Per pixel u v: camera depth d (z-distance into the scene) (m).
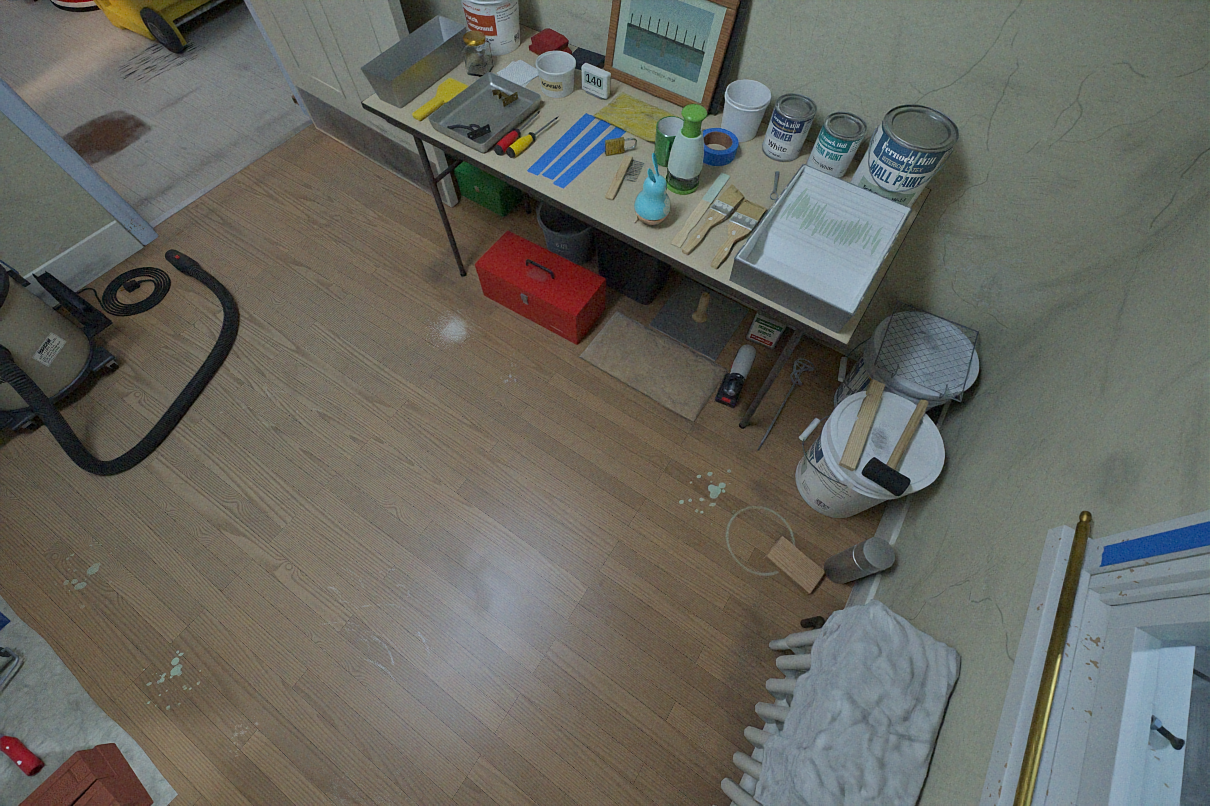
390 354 1.975
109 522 1.660
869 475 1.346
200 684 1.456
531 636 1.526
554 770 1.377
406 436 1.817
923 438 1.445
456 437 1.819
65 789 1.257
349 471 1.753
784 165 1.413
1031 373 1.338
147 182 2.380
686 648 1.520
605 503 1.718
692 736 1.419
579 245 2.069
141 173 2.406
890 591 1.389
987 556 1.066
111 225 2.068
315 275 2.147
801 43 1.314
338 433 1.818
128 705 1.430
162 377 1.909
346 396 1.887
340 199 2.356
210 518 1.671
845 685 0.913
